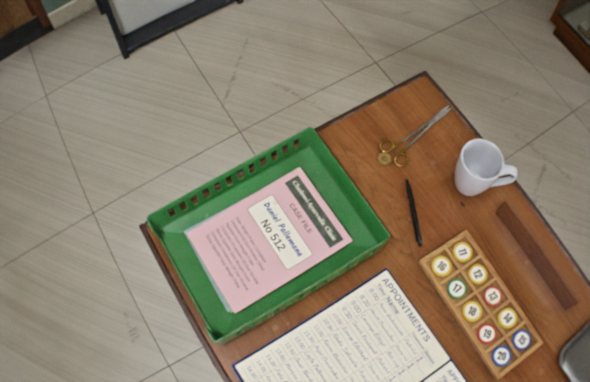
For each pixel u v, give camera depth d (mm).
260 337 913
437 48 2137
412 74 2077
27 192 1863
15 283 1713
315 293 946
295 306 936
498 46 2151
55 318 1665
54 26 2183
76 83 2071
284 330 918
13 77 2096
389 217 1007
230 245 954
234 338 907
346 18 2199
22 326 1648
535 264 955
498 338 899
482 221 1002
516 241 984
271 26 2180
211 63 2099
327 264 965
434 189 1031
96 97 2038
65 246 1776
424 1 2251
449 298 925
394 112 1104
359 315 915
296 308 935
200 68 2089
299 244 956
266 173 1041
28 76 2095
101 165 1909
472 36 2170
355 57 2110
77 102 2030
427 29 2180
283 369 876
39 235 1791
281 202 989
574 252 1761
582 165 1911
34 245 1775
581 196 1855
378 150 1066
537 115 2004
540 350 892
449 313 928
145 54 2125
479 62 2110
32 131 1976
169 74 2079
